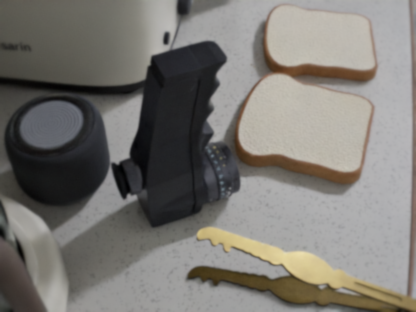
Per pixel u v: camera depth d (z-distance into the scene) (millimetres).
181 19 633
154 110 376
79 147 425
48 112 448
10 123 440
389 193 479
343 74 566
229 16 637
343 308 410
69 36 497
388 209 468
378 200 474
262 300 415
